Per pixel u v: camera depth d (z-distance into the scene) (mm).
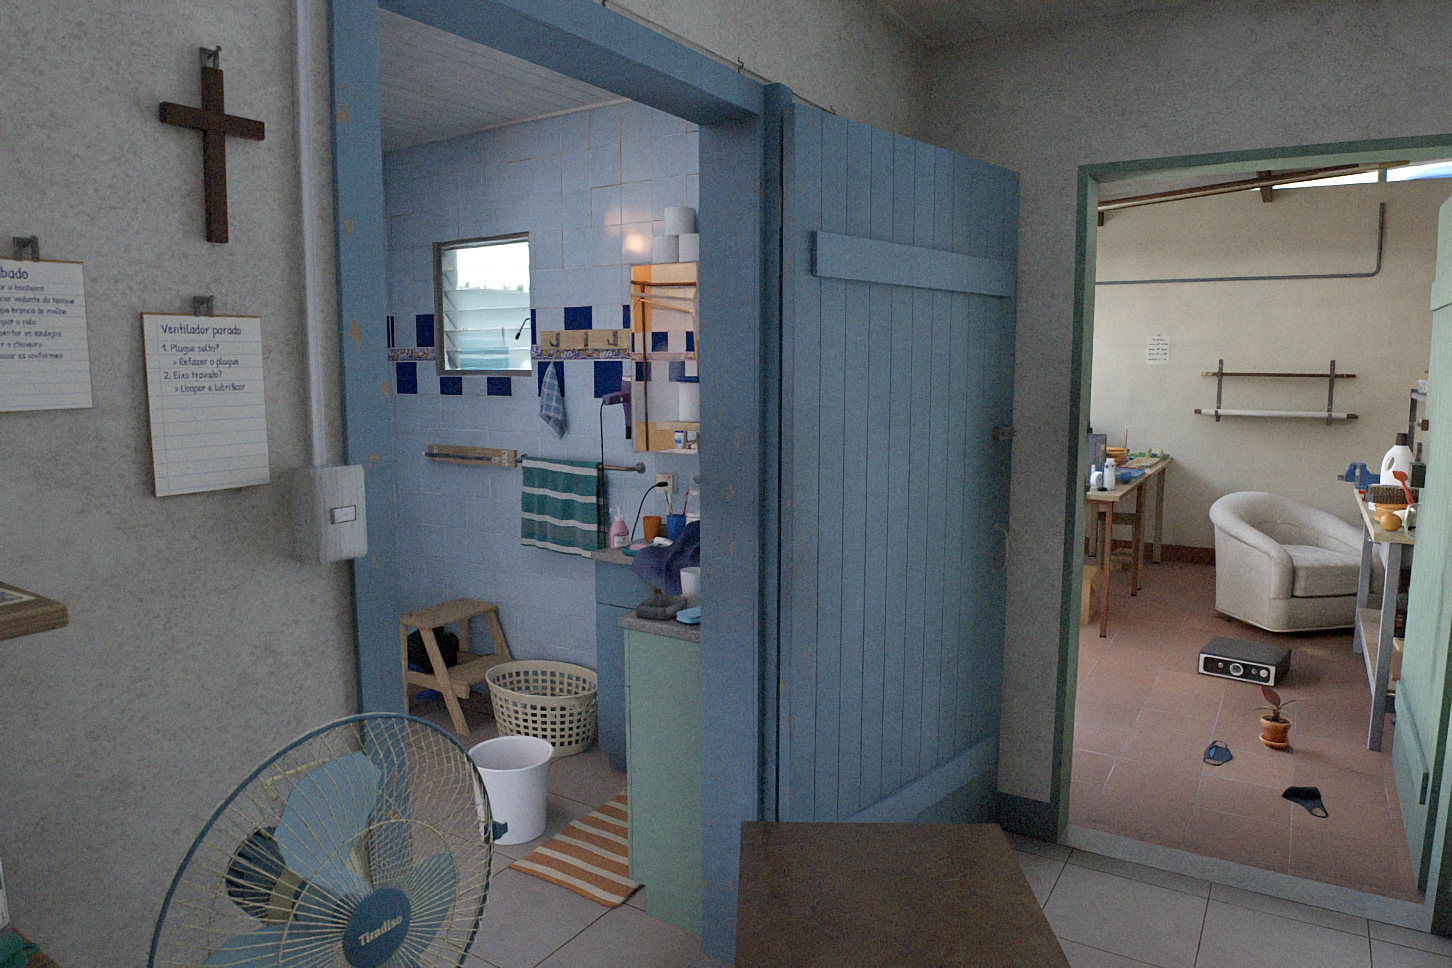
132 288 978
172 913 1052
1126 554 6535
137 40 960
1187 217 6715
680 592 3084
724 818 2276
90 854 972
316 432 1169
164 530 1025
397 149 4203
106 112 940
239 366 1081
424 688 4055
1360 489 4437
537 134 3741
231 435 1078
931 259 2393
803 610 2161
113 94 945
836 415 2187
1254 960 2280
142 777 1017
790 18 2136
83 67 917
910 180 2325
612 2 1598
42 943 932
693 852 2411
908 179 2319
